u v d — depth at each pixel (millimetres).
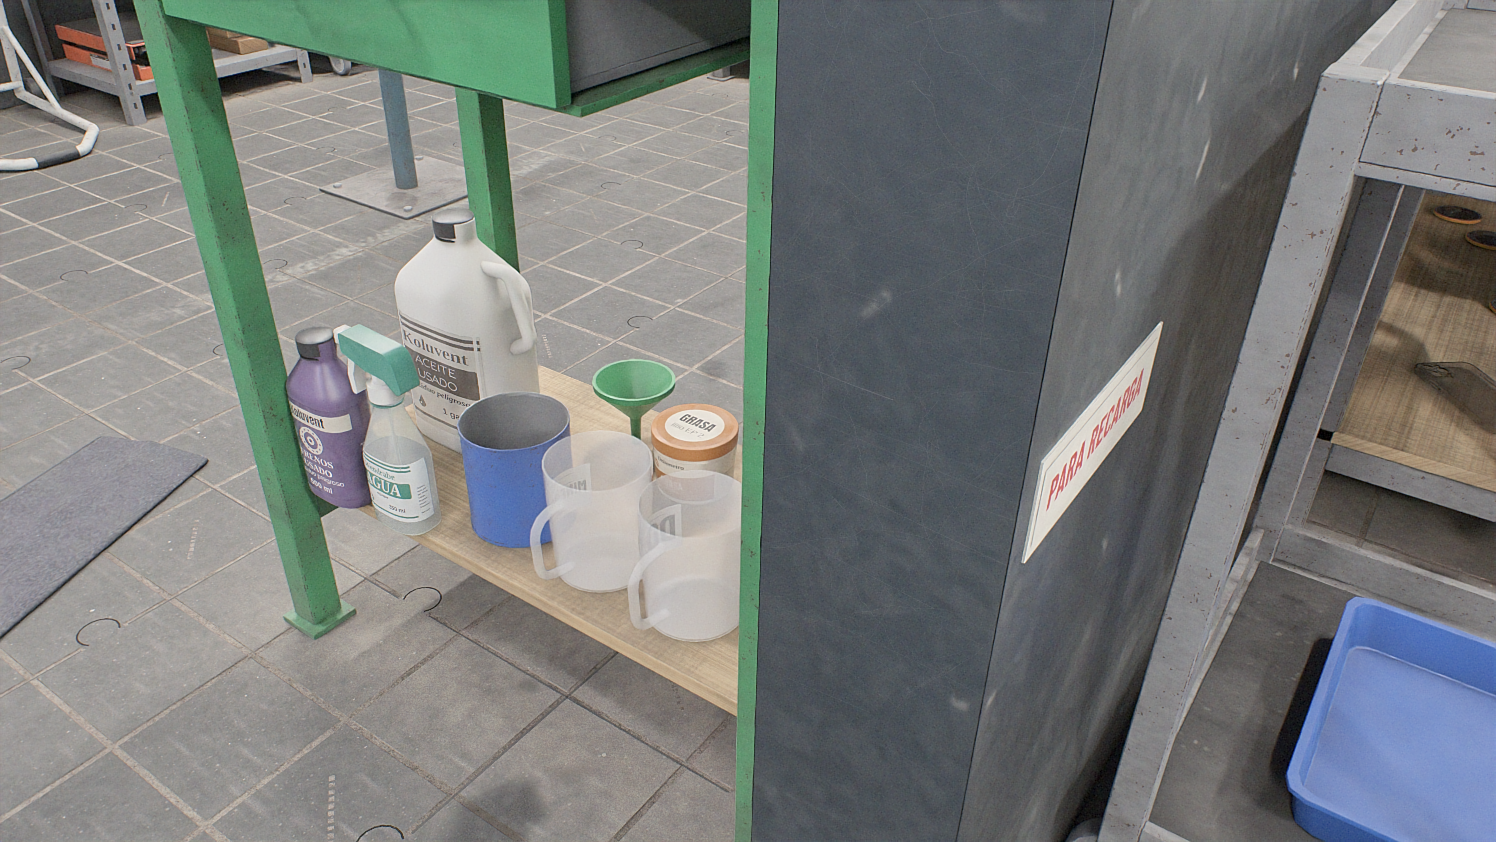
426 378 1235
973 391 494
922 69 442
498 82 727
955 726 594
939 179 459
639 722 1188
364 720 1186
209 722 1181
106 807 1087
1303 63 759
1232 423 682
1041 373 470
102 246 2245
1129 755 843
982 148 442
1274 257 625
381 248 2254
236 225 1047
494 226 1325
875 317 508
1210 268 717
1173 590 758
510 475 1076
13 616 1303
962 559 541
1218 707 1036
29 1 2989
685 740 1168
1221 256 737
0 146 2762
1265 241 882
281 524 1226
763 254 660
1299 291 625
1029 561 559
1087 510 639
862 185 482
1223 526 715
